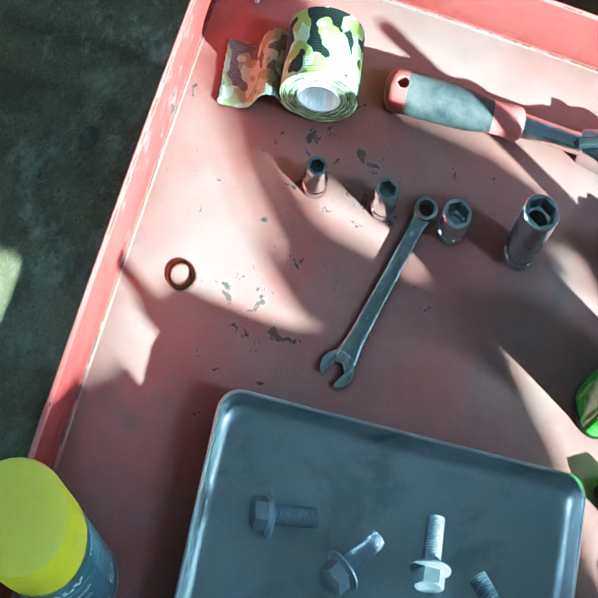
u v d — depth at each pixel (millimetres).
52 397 592
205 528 620
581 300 689
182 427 643
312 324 671
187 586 607
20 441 1427
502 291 687
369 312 671
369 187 706
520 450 652
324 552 620
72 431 637
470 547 627
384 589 615
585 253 701
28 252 1522
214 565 614
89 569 503
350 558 603
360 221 698
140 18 1670
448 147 721
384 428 622
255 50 734
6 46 1638
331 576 593
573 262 698
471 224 702
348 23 688
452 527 630
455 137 724
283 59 713
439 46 749
